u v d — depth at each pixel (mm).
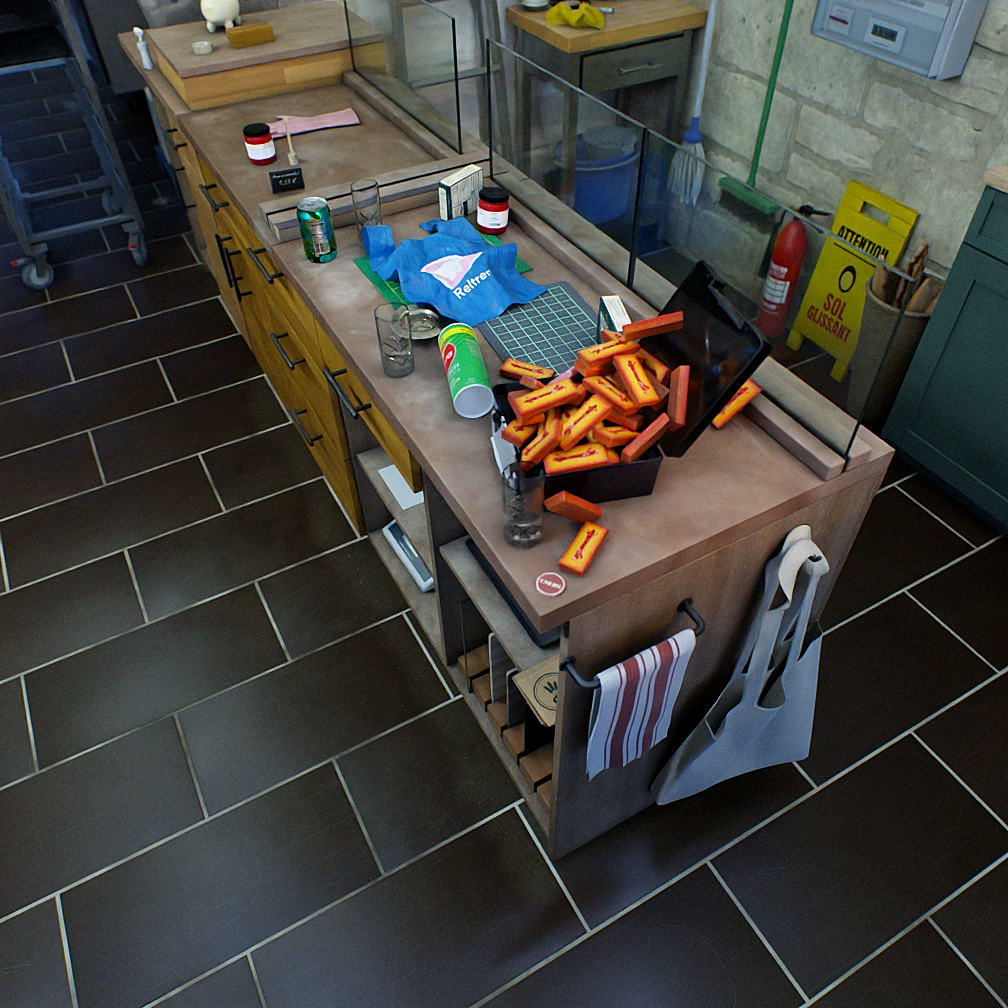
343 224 1777
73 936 1620
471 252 1655
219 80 2245
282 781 1840
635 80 2902
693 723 1587
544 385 1196
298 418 2229
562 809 1530
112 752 1895
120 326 3133
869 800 1789
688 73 3064
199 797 1817
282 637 2113
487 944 1598
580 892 1663
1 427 2722
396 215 1812
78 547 2342
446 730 1921
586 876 1685
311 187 1917
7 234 3664
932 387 2300
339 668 2045
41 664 2067
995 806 1775
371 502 2158
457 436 1288
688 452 1254
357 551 2316
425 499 1531
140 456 2611
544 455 1115
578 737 1349
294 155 1986
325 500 2460
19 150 4312
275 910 1648
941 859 1699
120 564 2295
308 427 2348
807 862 1698
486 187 1718
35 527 2400
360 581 2239
